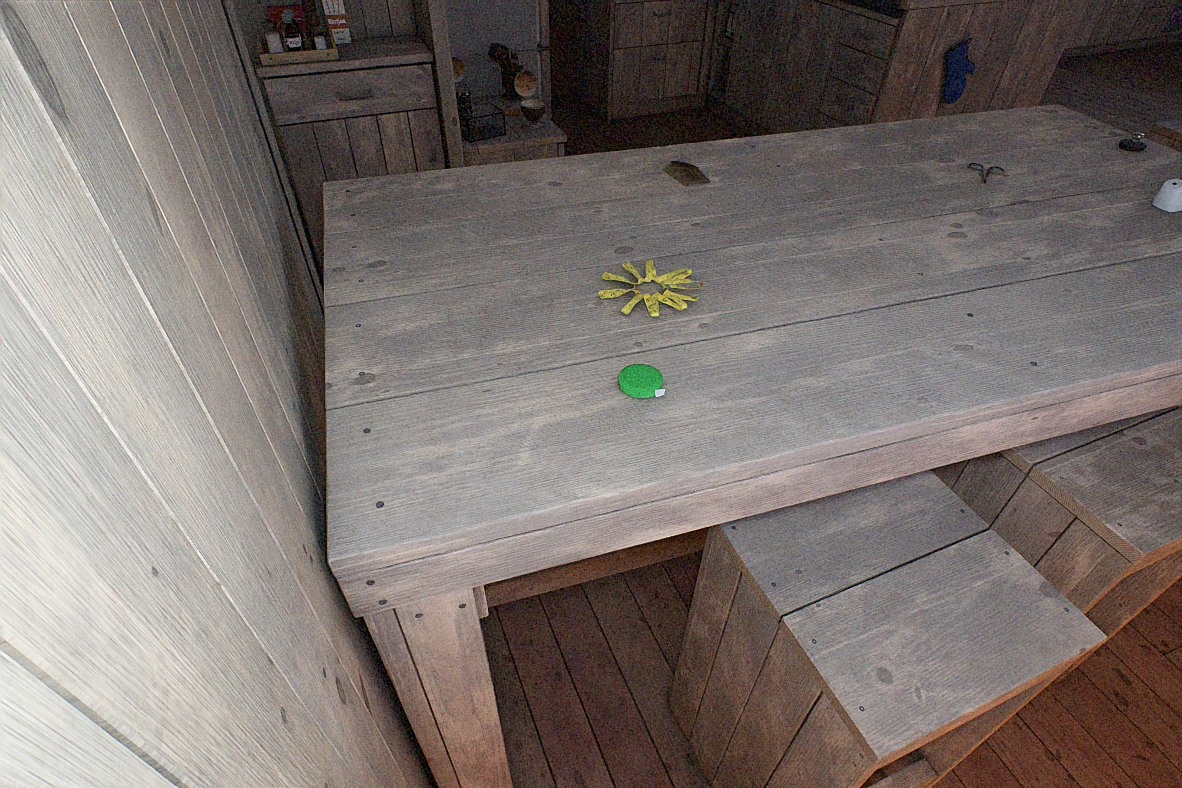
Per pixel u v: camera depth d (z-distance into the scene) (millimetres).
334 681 478
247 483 379
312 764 355
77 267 226
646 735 1473
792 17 3583
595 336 788
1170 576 1292
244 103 1006
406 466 627
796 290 872
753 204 1064
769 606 916
